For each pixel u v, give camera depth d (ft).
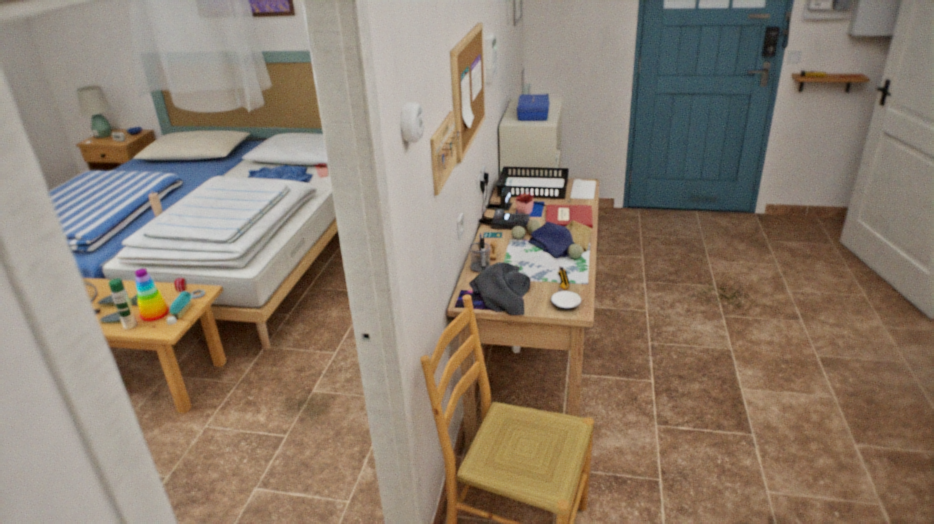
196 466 9.175
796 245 13.853
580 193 10.648
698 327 11.476
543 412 7.702
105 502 2.423
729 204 15.311
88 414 2.264
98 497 2.386
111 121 17.559
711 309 11.938
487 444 7.298
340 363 11.072
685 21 13.583
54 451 2.174
